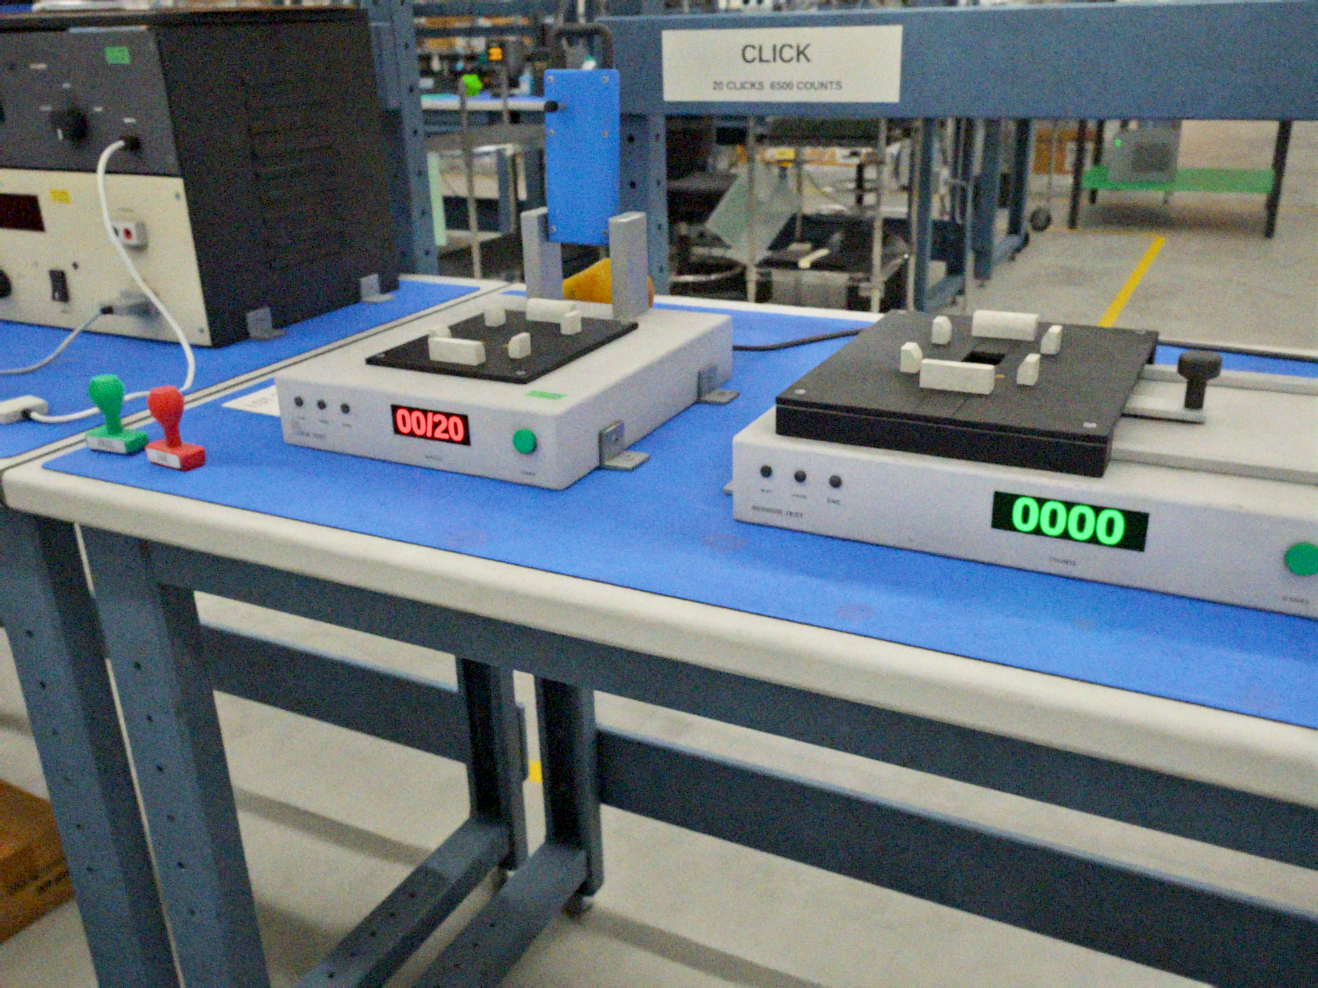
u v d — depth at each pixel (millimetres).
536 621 727
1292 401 802
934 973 1644
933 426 718
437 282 1533
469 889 1699
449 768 2121
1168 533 665
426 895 1633
